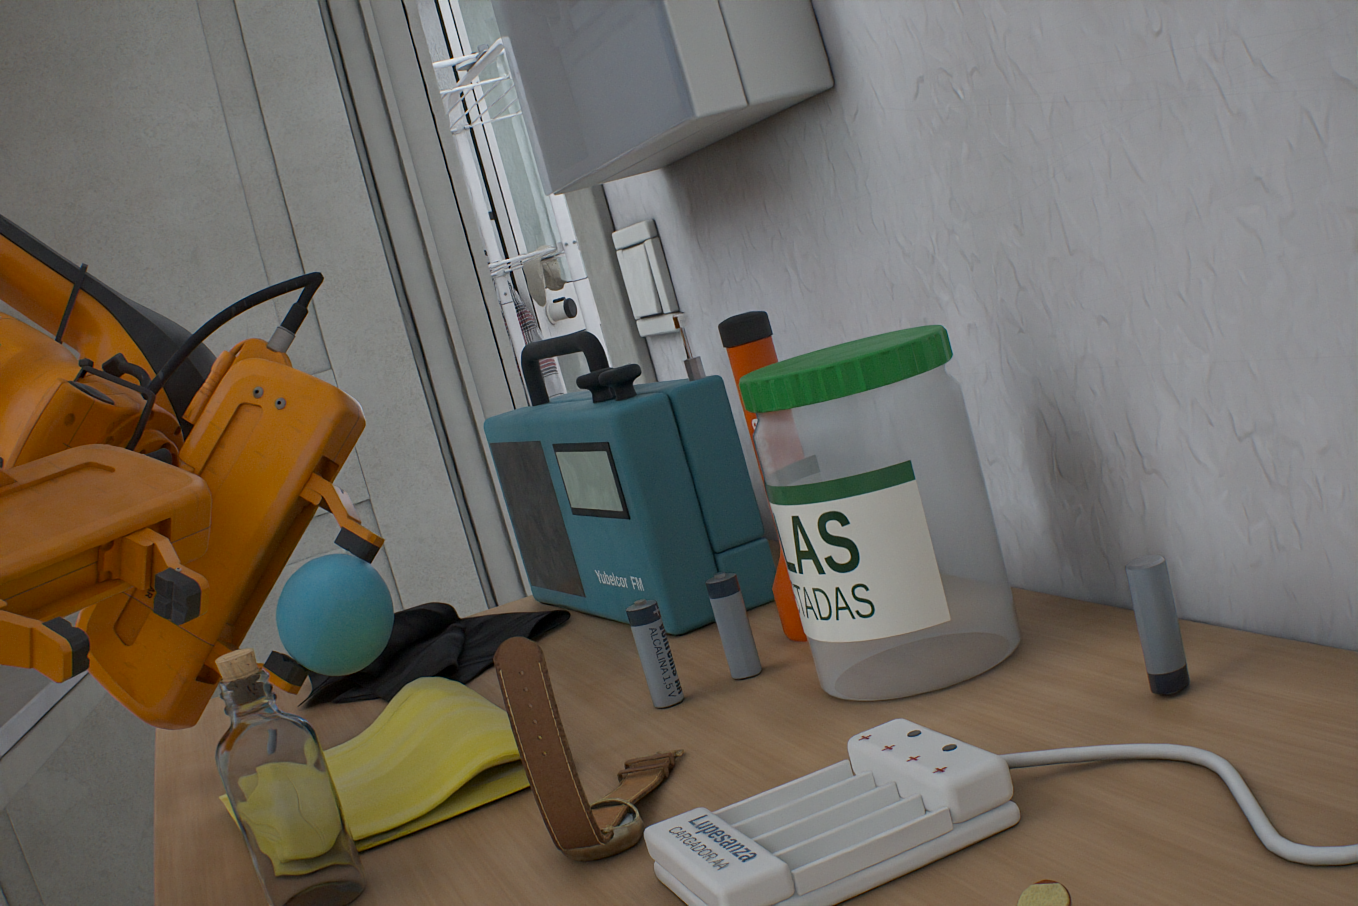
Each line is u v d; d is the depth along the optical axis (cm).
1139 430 59.6
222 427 76.6
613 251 114.1
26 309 90.7
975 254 67.6
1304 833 37.8
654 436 81.0
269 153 193.9
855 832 45.0
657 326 109.3
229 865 61.5
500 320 209.2
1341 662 49.1
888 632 59.9
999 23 60.0
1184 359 55.5
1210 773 44.0
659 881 48.6
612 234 112.7
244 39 191.9
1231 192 50.0
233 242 192.0
